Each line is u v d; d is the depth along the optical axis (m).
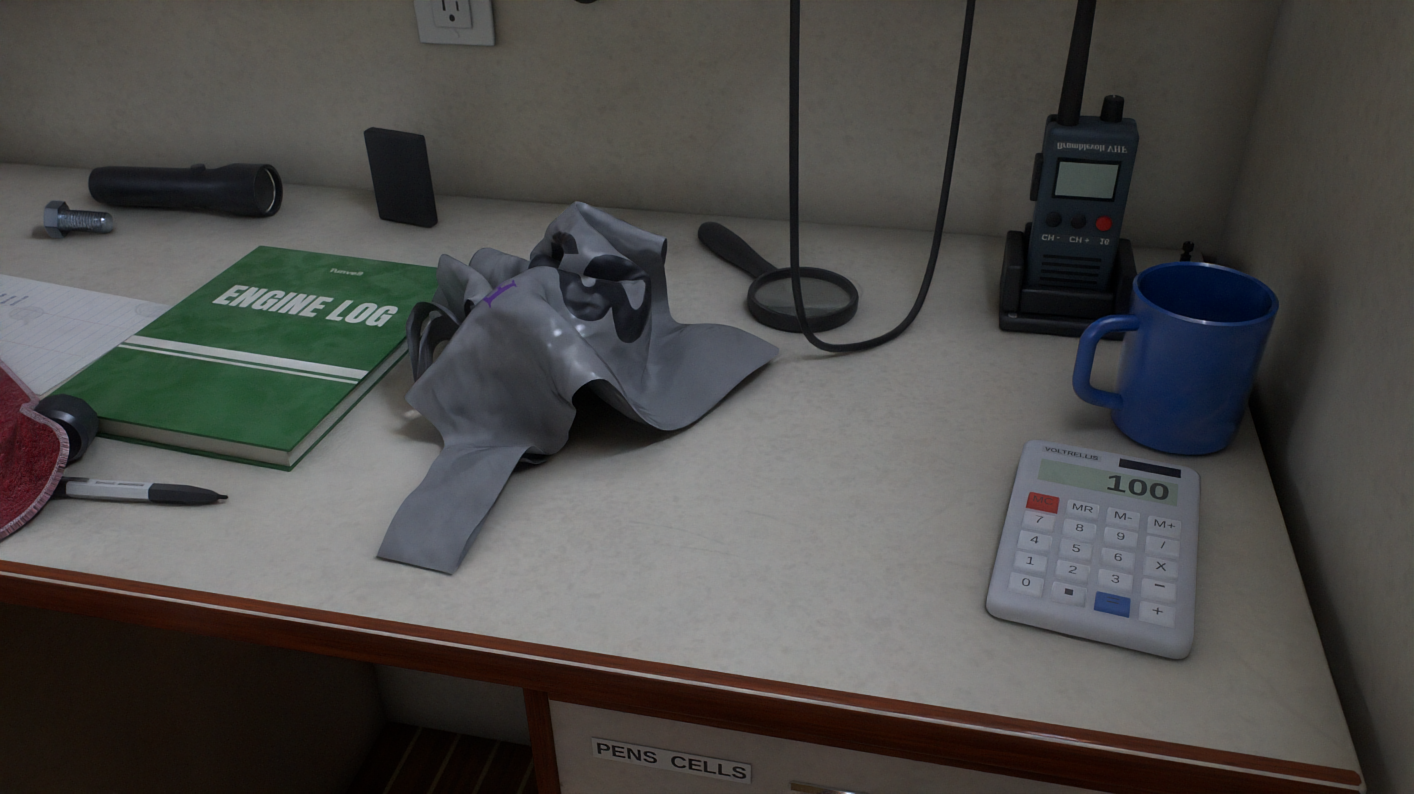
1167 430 0.697
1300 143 0.747
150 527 0.671
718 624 0.593
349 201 1.068
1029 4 0.870
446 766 1.485
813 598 0.608
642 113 0.990
